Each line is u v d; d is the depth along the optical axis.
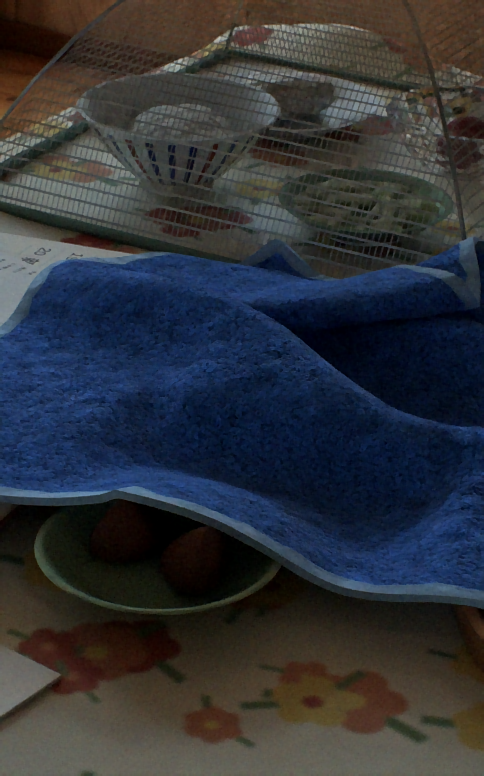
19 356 0.898
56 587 0.769
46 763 0.672
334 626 0.753
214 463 0.834
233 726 0.695
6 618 0.749
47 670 0.715
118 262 0.990
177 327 0.893
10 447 0.817
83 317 0.919
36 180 1.091
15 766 0.670
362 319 0.911
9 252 1.022
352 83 1.277
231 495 0.784
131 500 0.763
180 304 0.897
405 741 0.690
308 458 0.831
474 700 0.714
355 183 1.010
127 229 1.069
